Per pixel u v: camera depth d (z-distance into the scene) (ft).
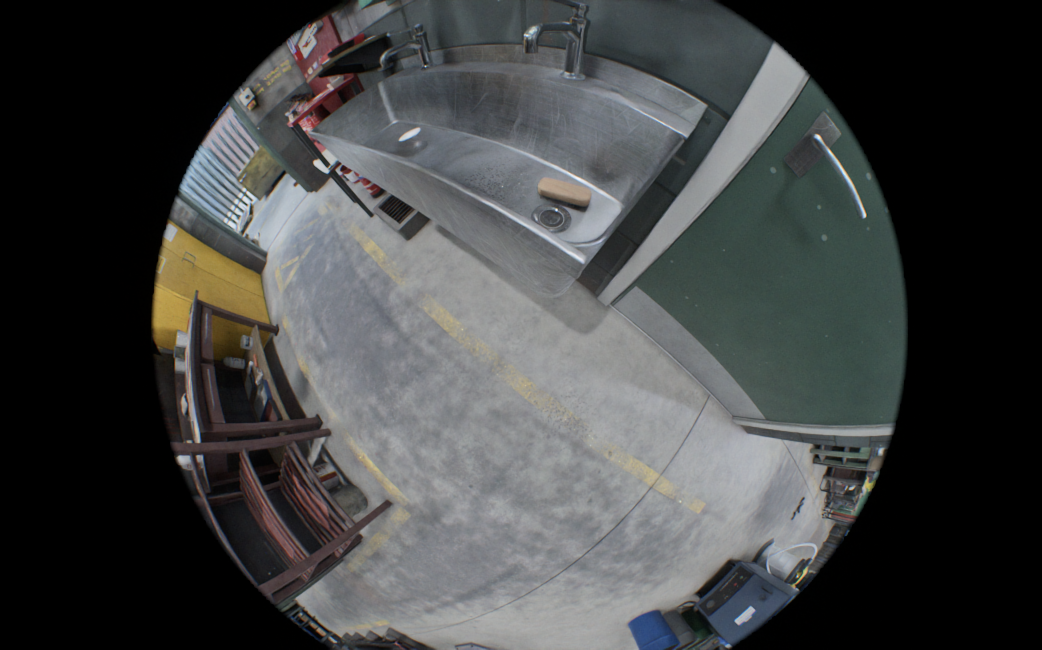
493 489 2.776
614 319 3.297
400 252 3.584
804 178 0.338
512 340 3.241
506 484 2.796
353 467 2.758
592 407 3.033
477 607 2.048
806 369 1.019
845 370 0.515
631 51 0.459
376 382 3.103
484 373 3.144
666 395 3.042
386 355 3.196
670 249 1.659
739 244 1.070
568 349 3.209
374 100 1.157
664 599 1.866
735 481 2.586
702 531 2.377
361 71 1.026
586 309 3.331
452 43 0.721
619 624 1.704
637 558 2.363
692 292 1.840
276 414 2.042
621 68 0.587
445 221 0.990
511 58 0.788
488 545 2.526
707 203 1.047
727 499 2.504
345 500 2.182
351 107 1.022
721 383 2.526
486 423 2.995
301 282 3.544
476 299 3.373
